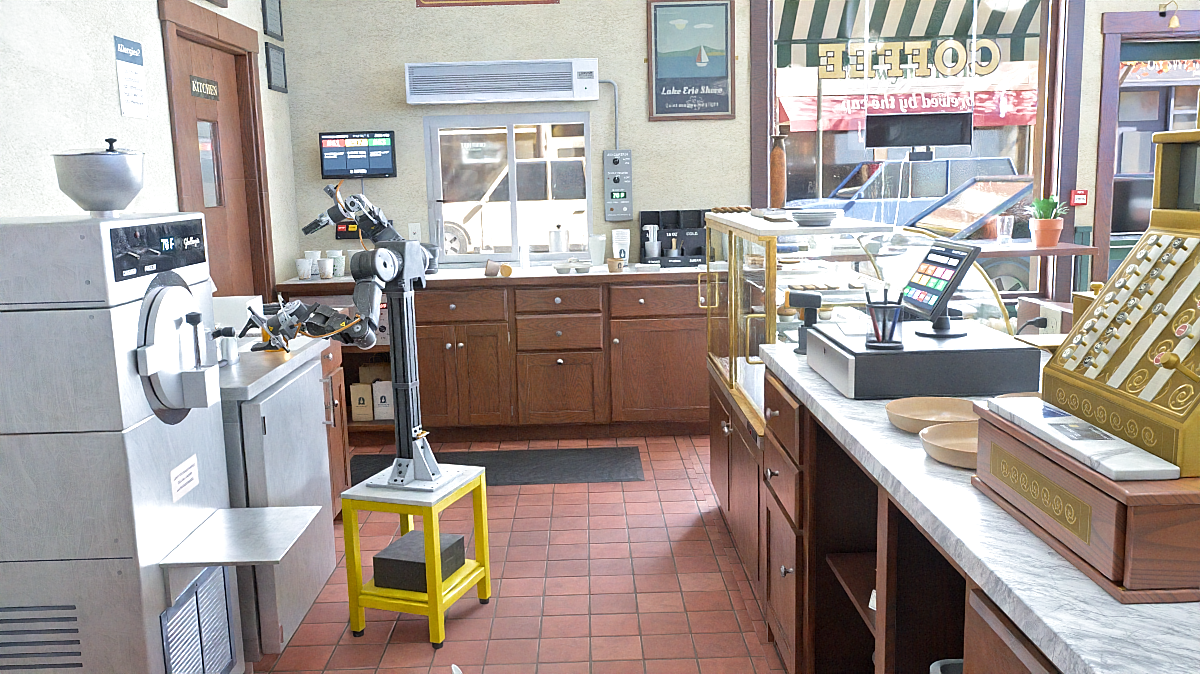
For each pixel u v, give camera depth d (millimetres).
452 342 5221
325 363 3819
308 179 5658
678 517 4139
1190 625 1079
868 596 2183
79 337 1990
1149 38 5688
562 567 3646
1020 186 9347
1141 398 1242
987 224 9140
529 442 5377
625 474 4728
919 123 5576
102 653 2099
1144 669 988
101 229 1961
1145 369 1272
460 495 3135
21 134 2920
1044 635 1100
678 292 5192
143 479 2104
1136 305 1349
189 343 2287
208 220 4491
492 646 3046
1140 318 1345
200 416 2421
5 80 2847
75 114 3235
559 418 5293
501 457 5075
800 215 2937
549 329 5215
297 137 5620
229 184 4769
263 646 2733
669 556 3722
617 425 5400
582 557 3733
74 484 2039
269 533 2328
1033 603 1143
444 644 3068
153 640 2129
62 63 3163
